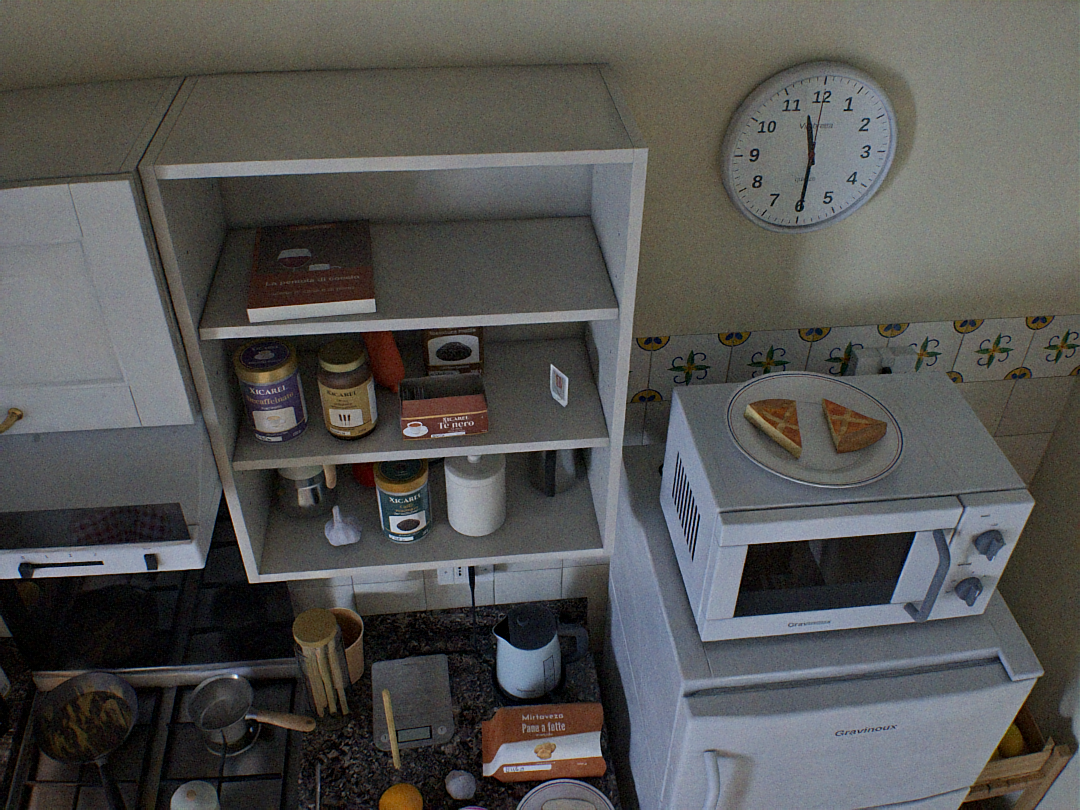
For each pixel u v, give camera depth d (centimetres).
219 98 123.1
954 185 155.7
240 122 116.8
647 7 132.2
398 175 141.1
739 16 134.4
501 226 145.6
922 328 173.5
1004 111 148.2
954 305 171.3
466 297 129.3
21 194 103.6
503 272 134.7
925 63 141.8
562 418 145.7
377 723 187.2
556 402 148.8
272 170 108.9
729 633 137.3
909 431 138.5
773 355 173.3
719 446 135.2
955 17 137.6
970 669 138.5
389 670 197.1
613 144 113.4
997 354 179.6
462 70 132.5
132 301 113.9
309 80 128.6
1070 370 184.6
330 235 137.8
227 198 140.2
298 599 199.2
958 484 129.7
